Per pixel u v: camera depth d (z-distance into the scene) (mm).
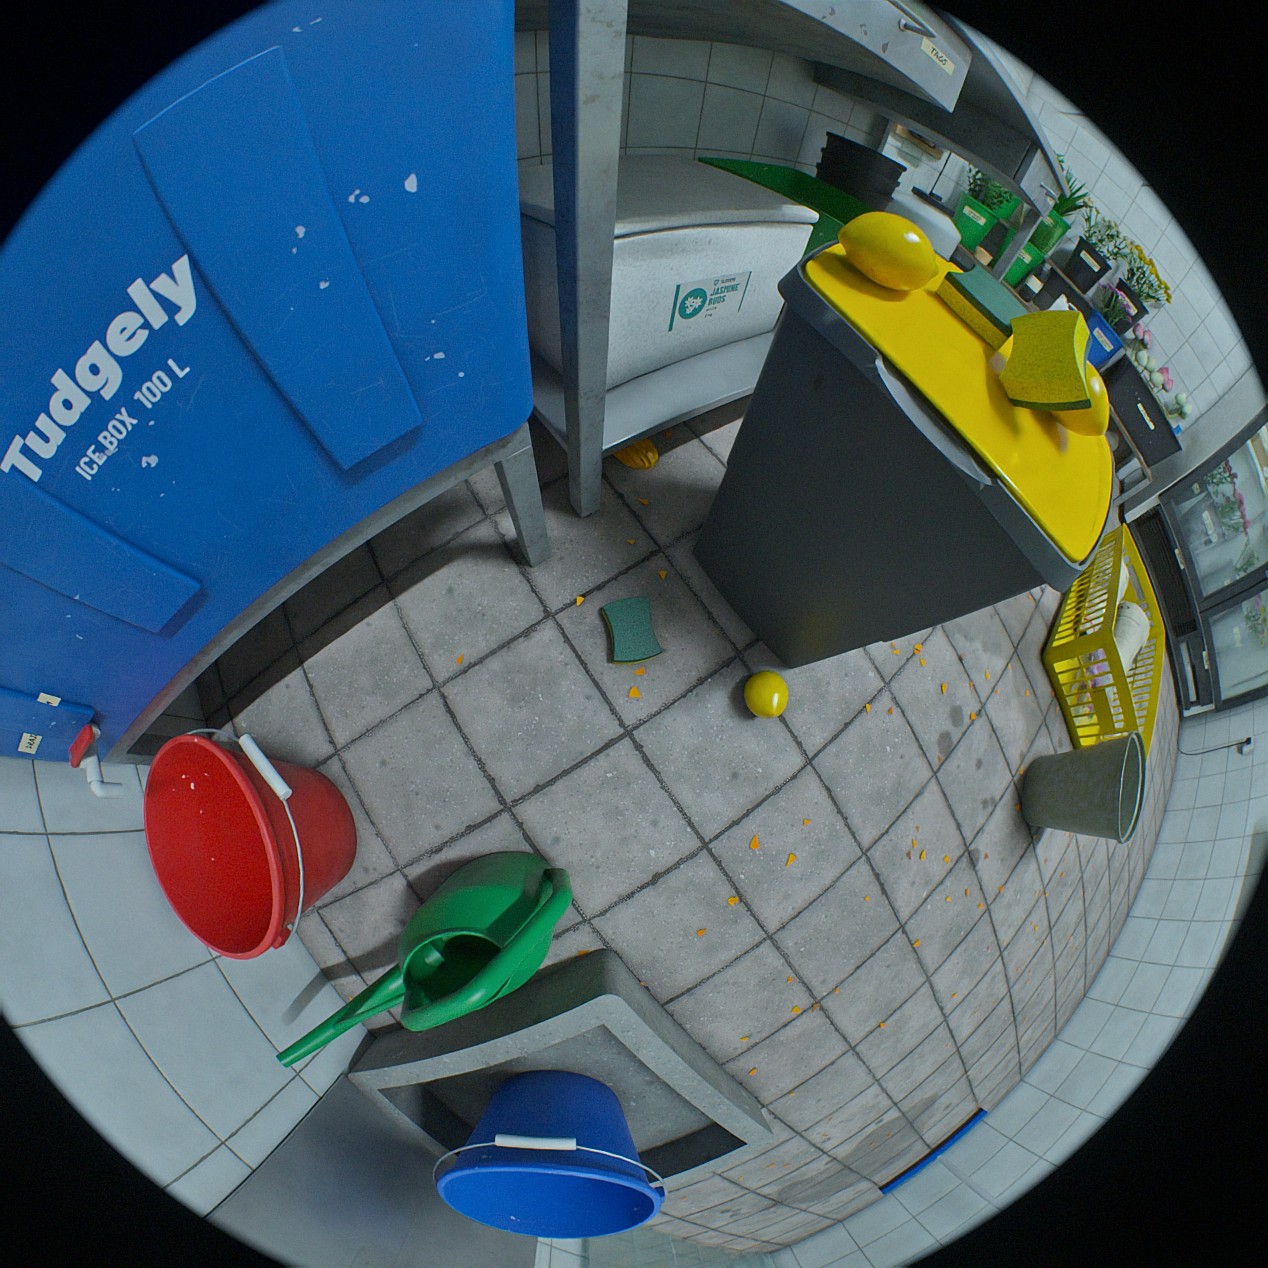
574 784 550
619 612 585
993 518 185
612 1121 287
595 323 308
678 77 289
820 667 597
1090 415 115
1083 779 366
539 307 451
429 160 98
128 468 120
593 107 113
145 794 291
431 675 585
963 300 165
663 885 513
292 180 69
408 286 164
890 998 432
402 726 564
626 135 433
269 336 133
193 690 548
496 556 635
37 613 99
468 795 542
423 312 186
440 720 568
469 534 645
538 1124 256
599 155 152
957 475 191
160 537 172
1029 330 127
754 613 563
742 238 359
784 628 521
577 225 206
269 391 163
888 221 135
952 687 590
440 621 607
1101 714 446
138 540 157
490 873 424
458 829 528
